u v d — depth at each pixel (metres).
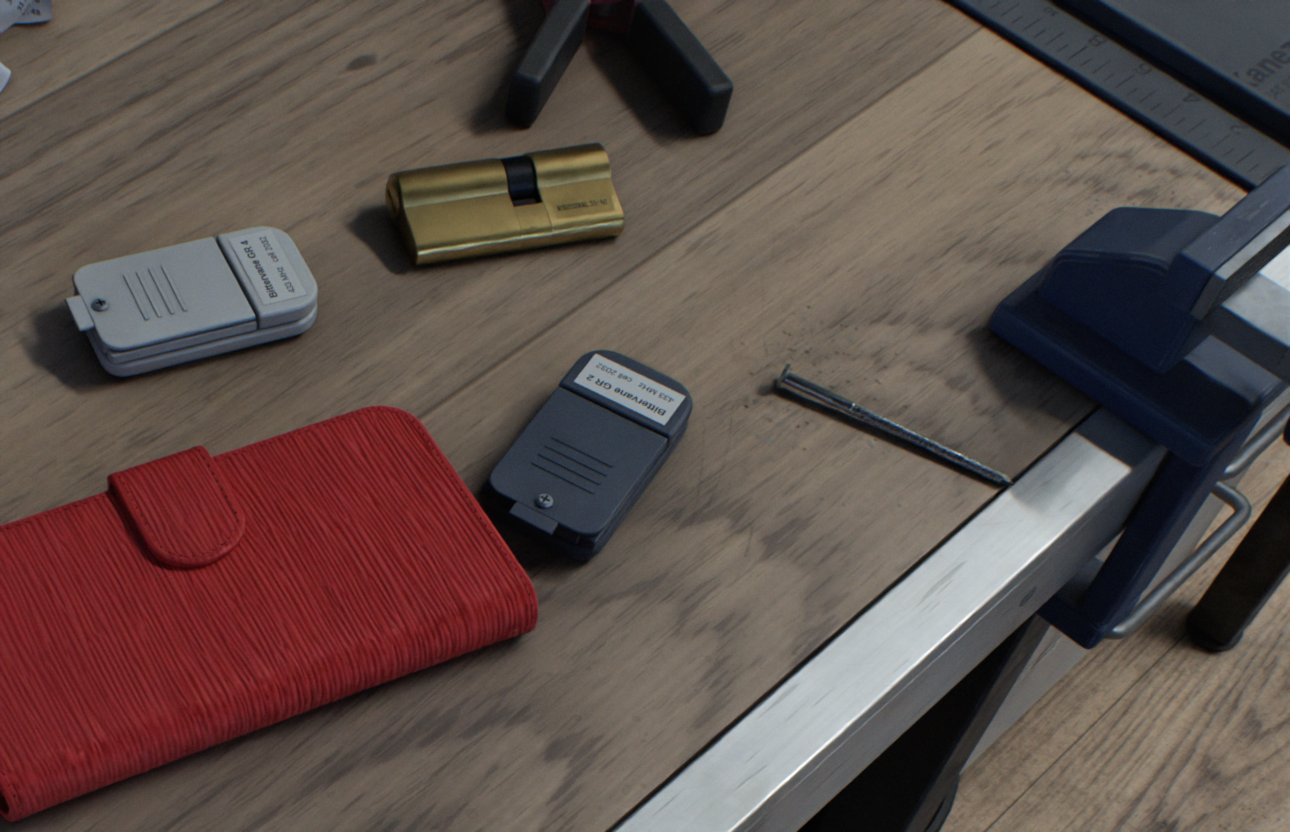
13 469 0.559
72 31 0.664
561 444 0.558
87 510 0.530
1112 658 1.606
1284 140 0.670
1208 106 0.677
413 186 0.609
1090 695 1.584
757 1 0.697
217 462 0.542
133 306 0.576
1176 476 0.610
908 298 0.620
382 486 0.541
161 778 0.506
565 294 0.611
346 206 0.626
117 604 0.513
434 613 0.519
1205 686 1.597
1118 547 0.644
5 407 0.571
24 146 0.631
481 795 0.510
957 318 0.617
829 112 0.667
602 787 0.514
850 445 0.585
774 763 0.521
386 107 0.653
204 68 0.658
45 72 0.651
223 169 0.632
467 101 0.658
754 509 0.569
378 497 0.539
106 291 0.579
